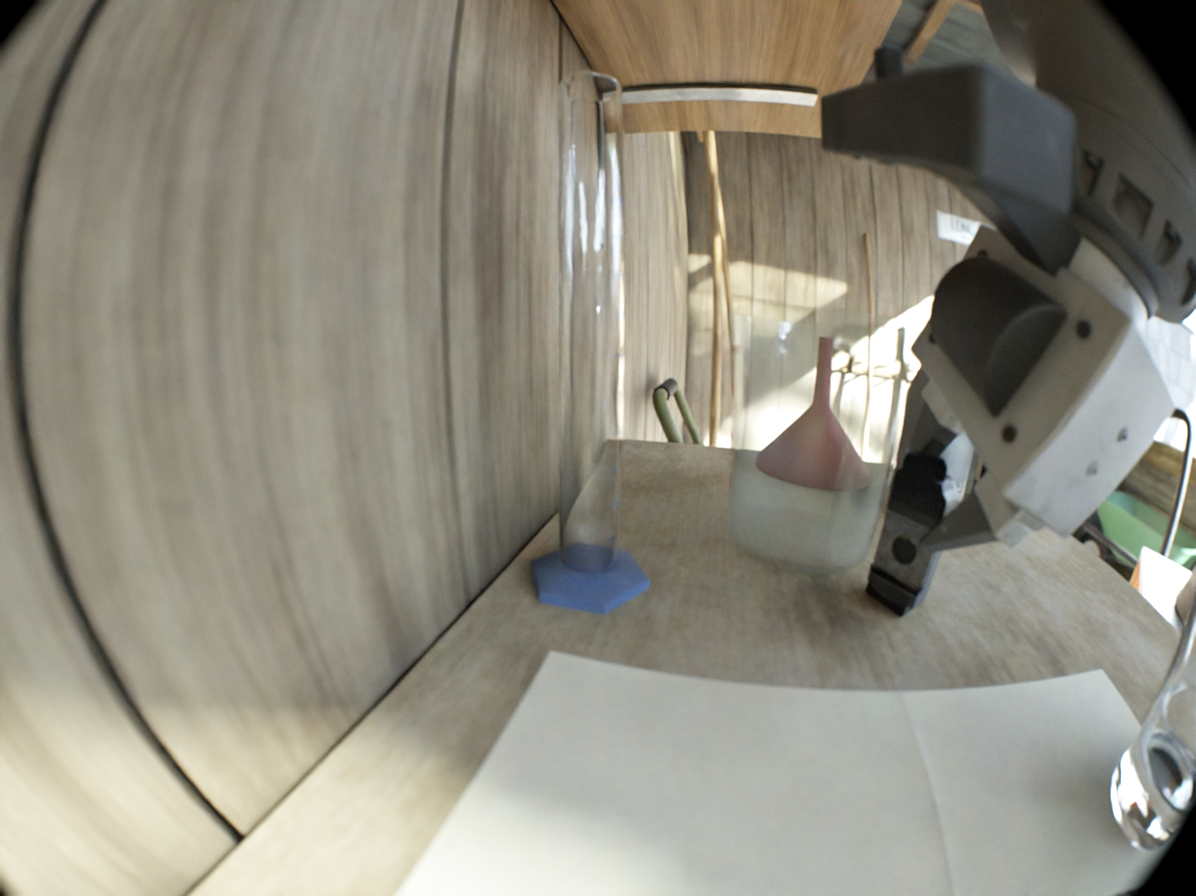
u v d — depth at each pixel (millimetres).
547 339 268
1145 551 213
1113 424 56
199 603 72
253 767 79
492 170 175
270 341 88
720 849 79
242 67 51
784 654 155
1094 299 51
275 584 95
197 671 69
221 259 69
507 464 231
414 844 80
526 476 258
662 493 346
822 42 182
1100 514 969
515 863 78
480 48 138
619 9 193
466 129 148
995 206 68
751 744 113
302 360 99
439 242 148
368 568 132
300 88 70
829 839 73
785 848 75
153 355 58
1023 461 83
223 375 76
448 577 181
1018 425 87
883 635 155
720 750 113
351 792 93
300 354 98
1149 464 750
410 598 155
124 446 54
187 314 64
